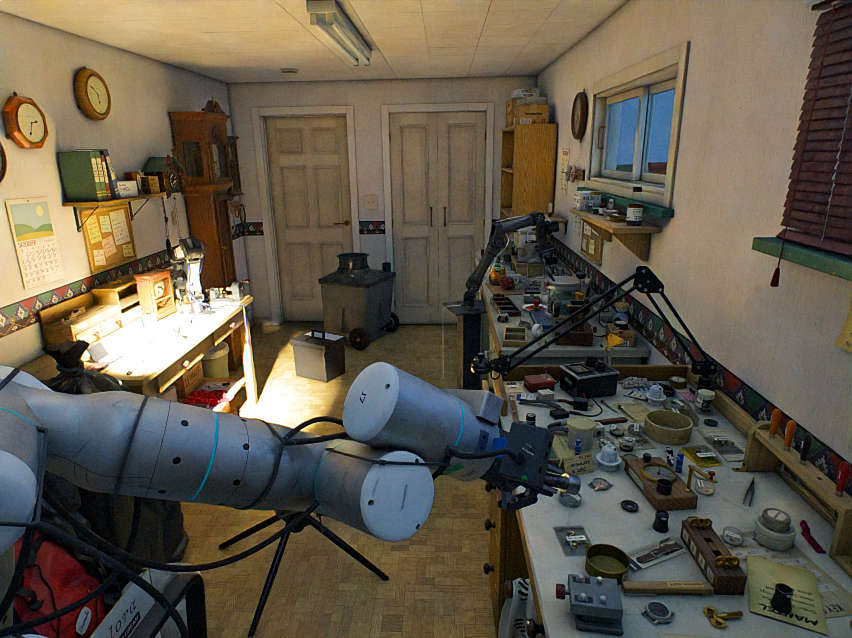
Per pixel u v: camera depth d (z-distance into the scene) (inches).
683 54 72.92
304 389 158.78
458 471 27.68
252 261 211.88
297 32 115.13
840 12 42.22
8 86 96.23
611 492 48.24
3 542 17.77
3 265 95.00
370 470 24.07
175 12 97.51
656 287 60.88
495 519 72.58
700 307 69.38
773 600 35.73
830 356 46.06
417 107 192.71
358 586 86.27
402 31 116.03
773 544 40.85
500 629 47.98
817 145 44.87
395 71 173.18
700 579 38.37
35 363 99.34
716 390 63.22
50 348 71.94
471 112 192.96
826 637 33.68
